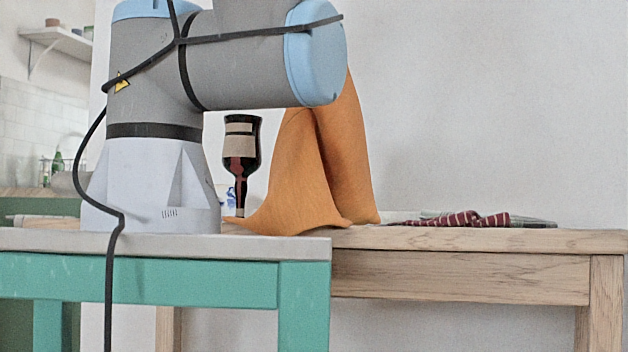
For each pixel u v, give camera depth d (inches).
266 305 21.40
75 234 21.58
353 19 60.13
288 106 26.40
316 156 39.25
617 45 54.49
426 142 57.92
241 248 21.45
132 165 26.58
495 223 38.24
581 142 54.79
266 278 21.45
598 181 54.28
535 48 56.14
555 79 55.59
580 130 54.86
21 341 130.23
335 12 26.46
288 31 24.49
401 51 58.91
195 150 27.83
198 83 26.40
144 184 26.32
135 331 63.45
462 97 57.40
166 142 27.06
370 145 59.08
